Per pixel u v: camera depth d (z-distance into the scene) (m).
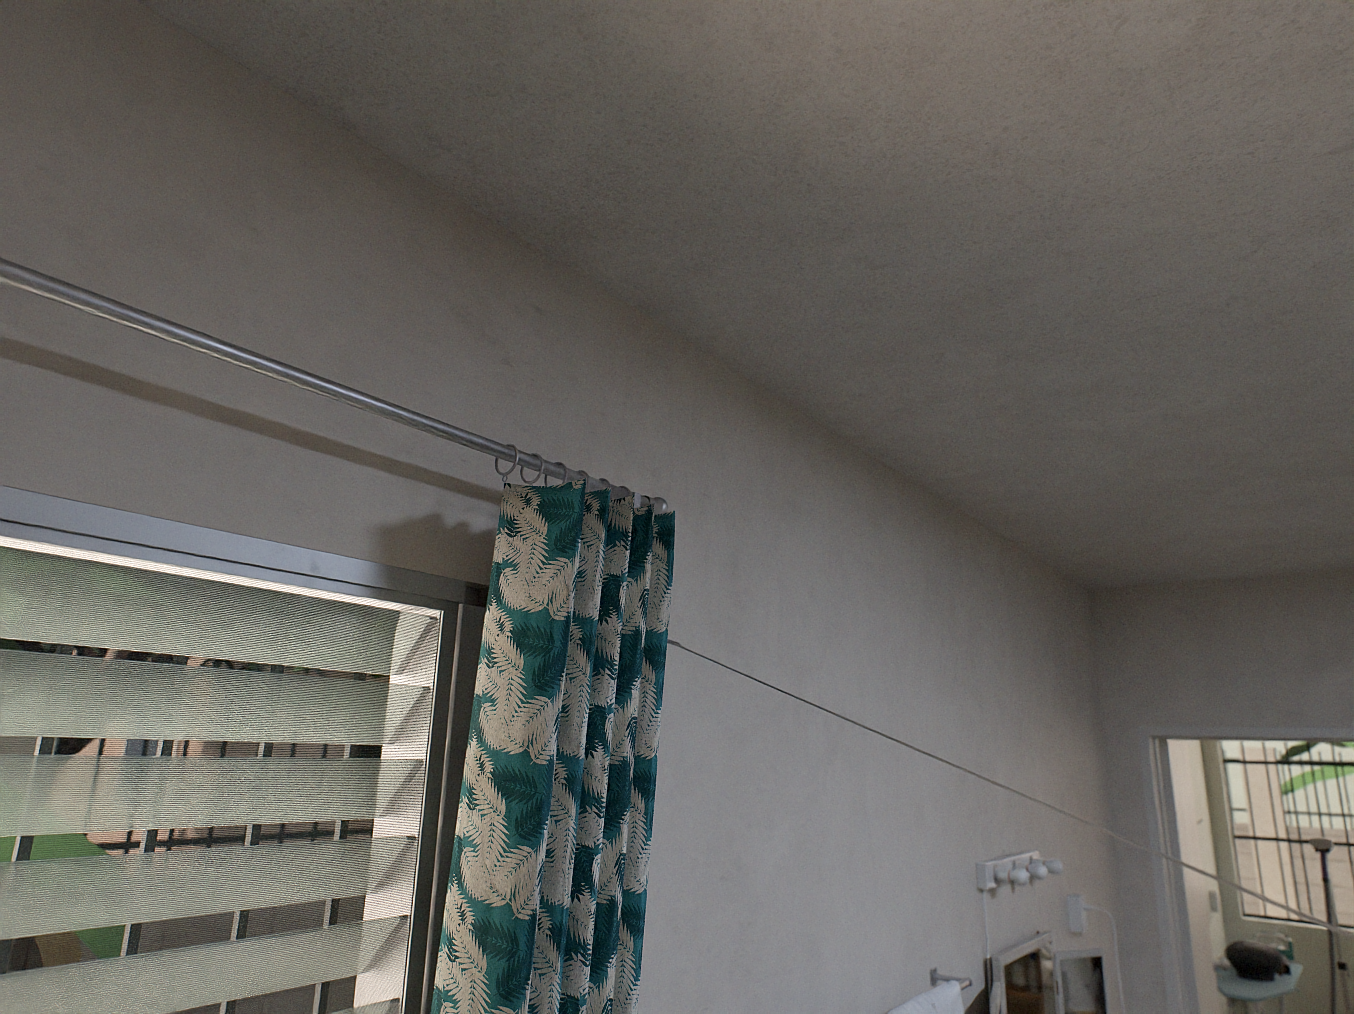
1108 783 3.785
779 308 1.557
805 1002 1.688
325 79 1.048
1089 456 2.267
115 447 0.863
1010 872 2.466
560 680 0.992
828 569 2.017
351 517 1.059
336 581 1.038
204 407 0.938
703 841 1.510
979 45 0.970
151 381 0.899
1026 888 2.771
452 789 1.121
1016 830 2.774
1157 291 1.465
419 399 1.165
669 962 1.397
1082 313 1.544
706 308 1.565
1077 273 1.418
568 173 1.207
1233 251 1.345
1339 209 1.237
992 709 2.758
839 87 1.037
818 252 1.380
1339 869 7.227
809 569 1.946
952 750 2.451
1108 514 2.793
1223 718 3.587
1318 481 2.412
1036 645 3.232
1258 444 2.148
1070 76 1.010
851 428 2.120
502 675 1.016
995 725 2.759
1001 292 1.482
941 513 2.647
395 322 1.152
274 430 0.997
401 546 1.110
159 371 0.907
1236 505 2.657
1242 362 1.714
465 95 1.067
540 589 1.024
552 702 0.985
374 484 1.091
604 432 1.456
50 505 0.813
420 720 1.110
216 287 0.967
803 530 1.950
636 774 1.110
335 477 1.050
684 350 1.678
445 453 1.187
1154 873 3.613
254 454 0.975
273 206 1.036
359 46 0.997
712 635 1.617
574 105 1.079
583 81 1.039
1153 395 1.880
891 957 1.991
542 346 1.367
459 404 1.218
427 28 0.969
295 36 0.985
